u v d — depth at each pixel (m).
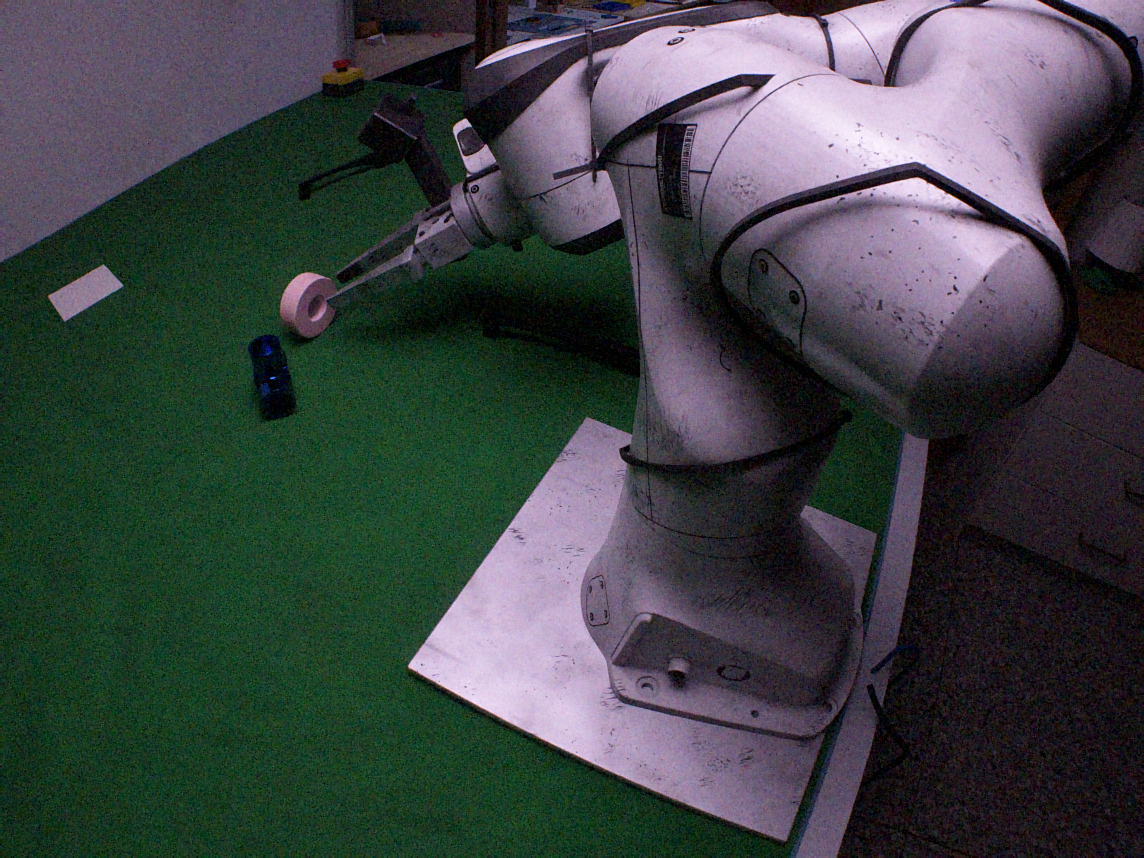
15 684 0.398
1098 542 1.437
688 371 0.316
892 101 0.204
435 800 0.391
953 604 1.549
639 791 0.404
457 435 0.622
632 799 0.400
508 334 0.732
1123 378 1.165
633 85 0.273
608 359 0.692
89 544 0.497
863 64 0.416
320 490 0.566
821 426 0.321
